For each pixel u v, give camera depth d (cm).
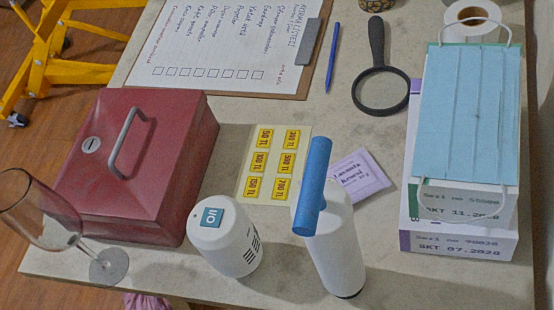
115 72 92.2
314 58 83.0
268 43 87.0
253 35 88.8
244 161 75.3
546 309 58.1
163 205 64.6
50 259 73.7
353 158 69.4
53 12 150.7
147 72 89.6
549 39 66.5
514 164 50.7
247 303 63.8
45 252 74.5
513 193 49.4
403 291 60.4
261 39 87.9
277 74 82.7
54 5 150.9
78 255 73.0
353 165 68.6
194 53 89.6
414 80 68.9
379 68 77.7
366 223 66.1
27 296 160.2
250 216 70.3
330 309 61.2
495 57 57.9
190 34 92.6
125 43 215.8
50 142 194.1
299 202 42.0
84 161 70.6
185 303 104.5
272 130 77.1
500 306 57.2
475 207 53.2
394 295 60.4
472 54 58.6
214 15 93.9
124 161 69.1
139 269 69.6
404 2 85.9
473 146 52.1
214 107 82.5
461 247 58.9
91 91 204.4
